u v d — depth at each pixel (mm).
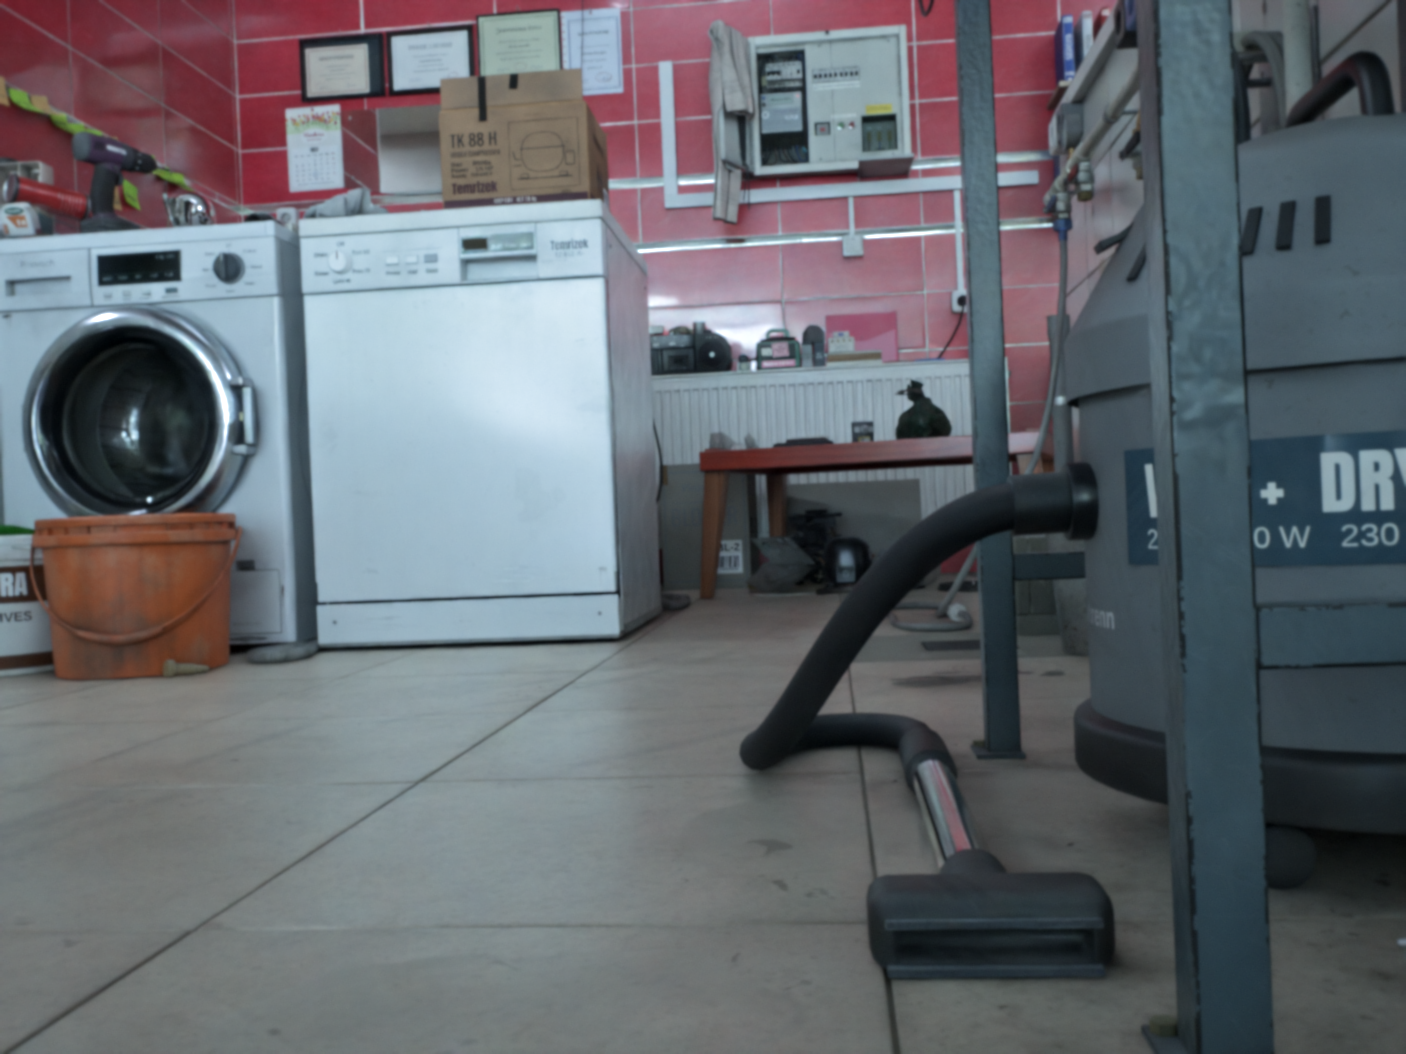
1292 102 1263
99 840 960
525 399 2374
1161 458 506
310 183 4585
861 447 3383
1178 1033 517
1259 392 685
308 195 4594
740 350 4441
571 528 2367
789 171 4311
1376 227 662
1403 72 1117
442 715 1530
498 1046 547
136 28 3946
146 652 2099
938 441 3313
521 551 2377
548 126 2426
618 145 4479
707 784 1070
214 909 770
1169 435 493
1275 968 600
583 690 1706
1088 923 595
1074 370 813
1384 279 646
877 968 622
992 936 631
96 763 1297
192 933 723
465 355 2385
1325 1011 548
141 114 3954
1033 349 4341
